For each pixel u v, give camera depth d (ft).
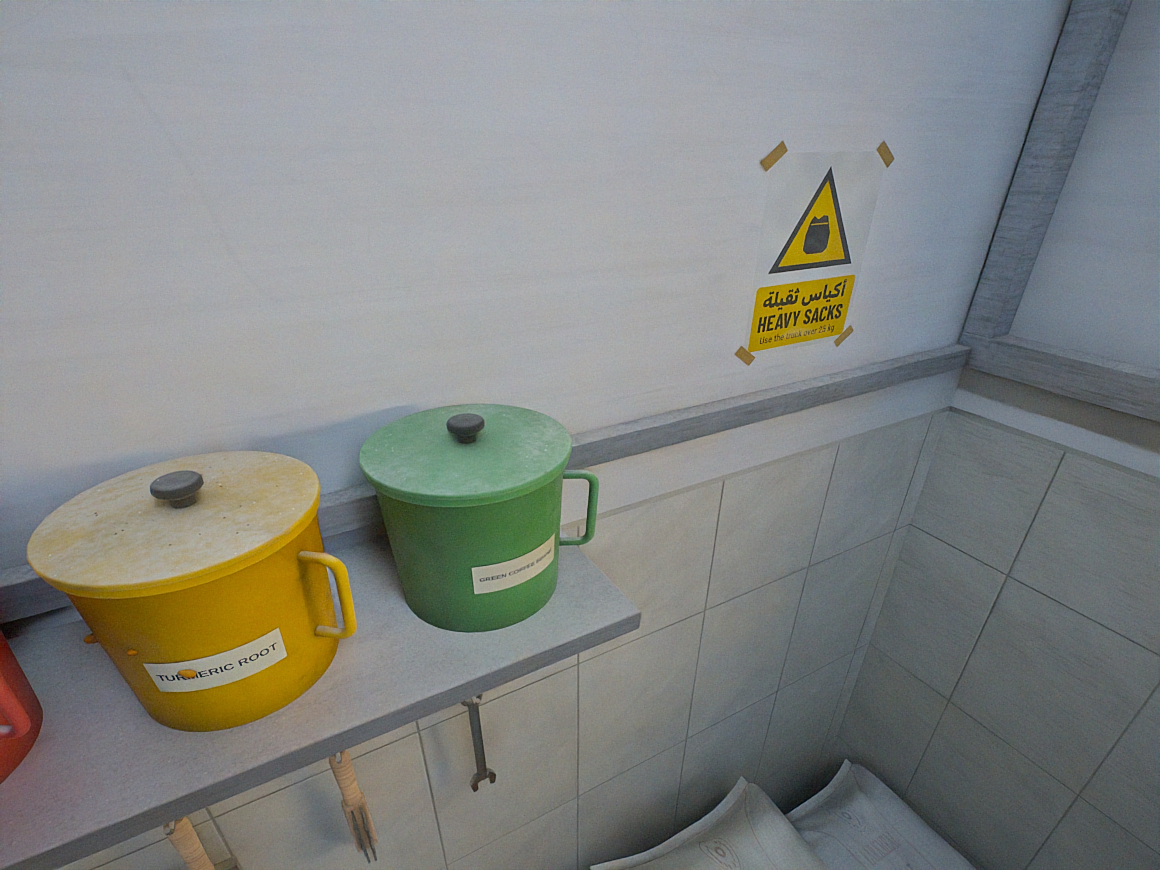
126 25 1.338
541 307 2.139
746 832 3.672
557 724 3.315
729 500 3.165
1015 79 2.794
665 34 1.922
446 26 1.628
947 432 3.903
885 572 4.472
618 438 2.460
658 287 2.344
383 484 1.544
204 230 1.571
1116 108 2.814
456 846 3.368
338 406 1.946
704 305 2.496
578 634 1.793
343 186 1.678
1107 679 3.461
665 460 2.797
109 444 1.683
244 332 1.721
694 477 2.950
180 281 1.595
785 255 2.584
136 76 1.382
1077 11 2.714
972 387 3.697
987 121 2.829
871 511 3.956
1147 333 2.923
